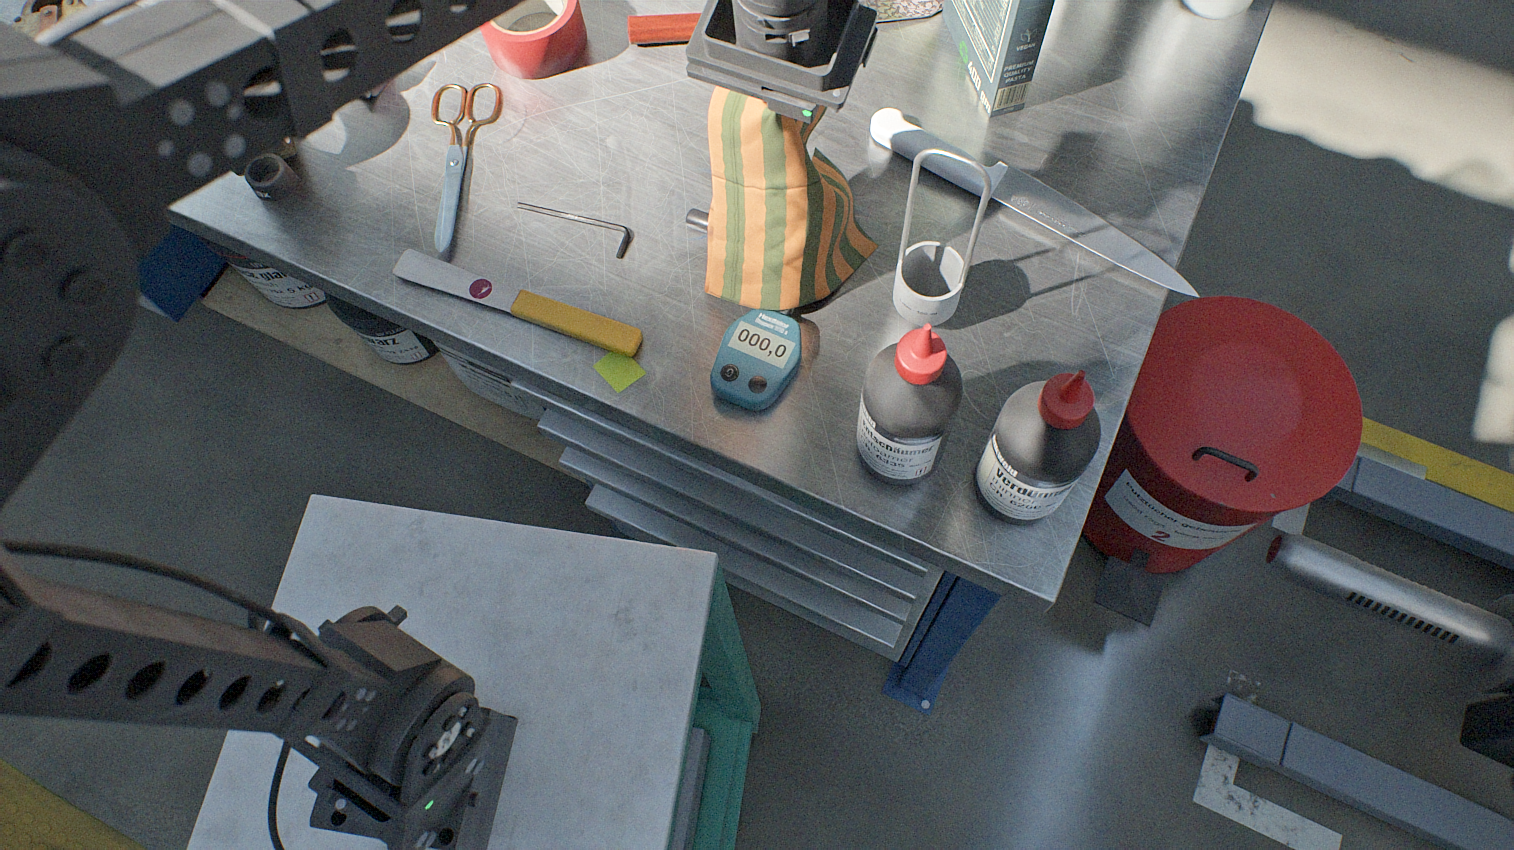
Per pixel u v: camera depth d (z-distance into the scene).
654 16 0.983
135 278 0.238
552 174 0.939
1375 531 1.704
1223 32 0.986
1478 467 1.744
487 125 0.963
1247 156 2.016
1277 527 1.711
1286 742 1.486
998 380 0.843
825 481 0.811
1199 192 0.912
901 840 1.532
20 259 0.208
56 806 1.580
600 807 0.680
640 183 0.932
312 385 1.866
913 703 1.607
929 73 0.975
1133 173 0.922
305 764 0.696
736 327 0.849
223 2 0.268
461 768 0.586
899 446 0.729
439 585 0.744
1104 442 0.818
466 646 0.725
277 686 0.480
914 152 0.917
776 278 0.826
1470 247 1.920
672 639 0.724
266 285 1.649
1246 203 1.972
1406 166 1.997
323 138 0.962
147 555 1.744
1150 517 1.444
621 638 0.725
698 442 0.828
